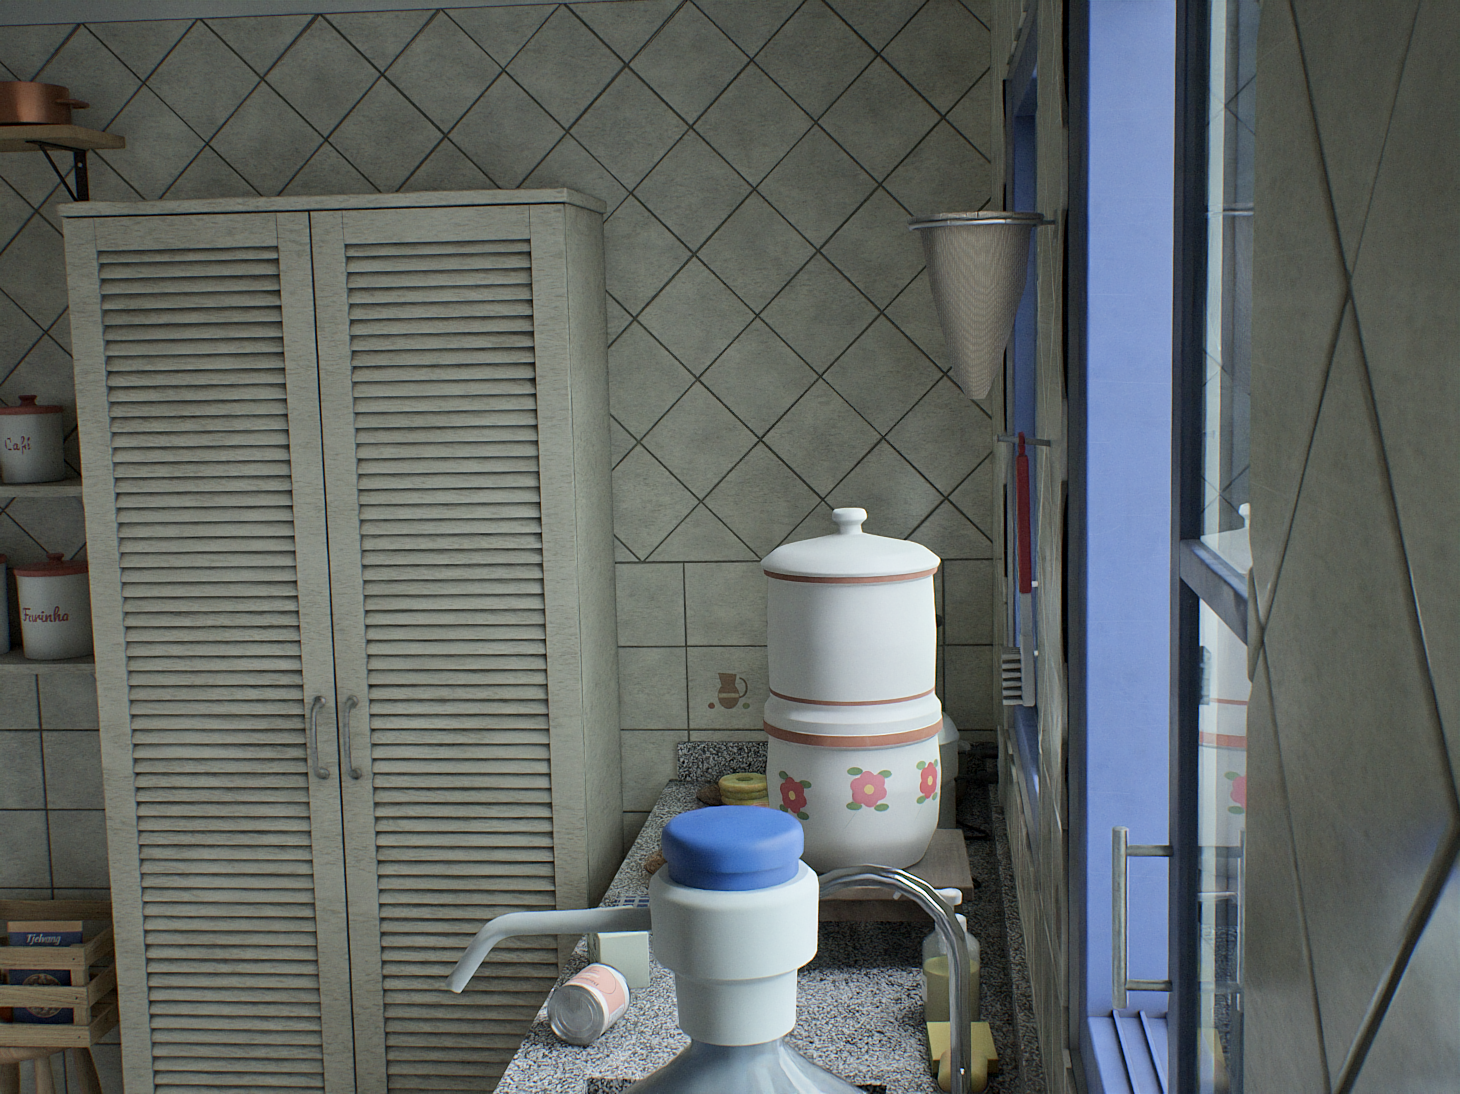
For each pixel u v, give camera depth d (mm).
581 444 3100
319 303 3033
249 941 3203
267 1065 3233
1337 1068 502
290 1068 3226
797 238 3306
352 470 3065
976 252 1555
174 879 3207
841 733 2379
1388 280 435
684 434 3377
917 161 3264
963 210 3267
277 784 3158
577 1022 2204
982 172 3254
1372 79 450
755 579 3398
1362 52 461
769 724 2457
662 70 3293
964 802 3250
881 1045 2181
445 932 3170
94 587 3144
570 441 3017
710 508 3390
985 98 3236
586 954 2519
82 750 3594
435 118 3350
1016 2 2254
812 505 3368
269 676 3138
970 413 3313
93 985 3326
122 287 3072
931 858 2504
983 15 3218
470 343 3017
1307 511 532
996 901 2701
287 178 3396
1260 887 614
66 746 3596
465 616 3084
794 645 2401
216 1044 3244
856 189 3283
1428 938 407
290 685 3141
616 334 3366
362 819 3146
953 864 2474
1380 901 450
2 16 3418
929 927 2594
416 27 3332
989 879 2807
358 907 3169
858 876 1779
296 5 3354
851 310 3312
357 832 3151
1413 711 417
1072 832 1588
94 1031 3329
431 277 3013
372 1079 3209
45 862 3634
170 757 3173
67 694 3582
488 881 3143
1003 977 2393
